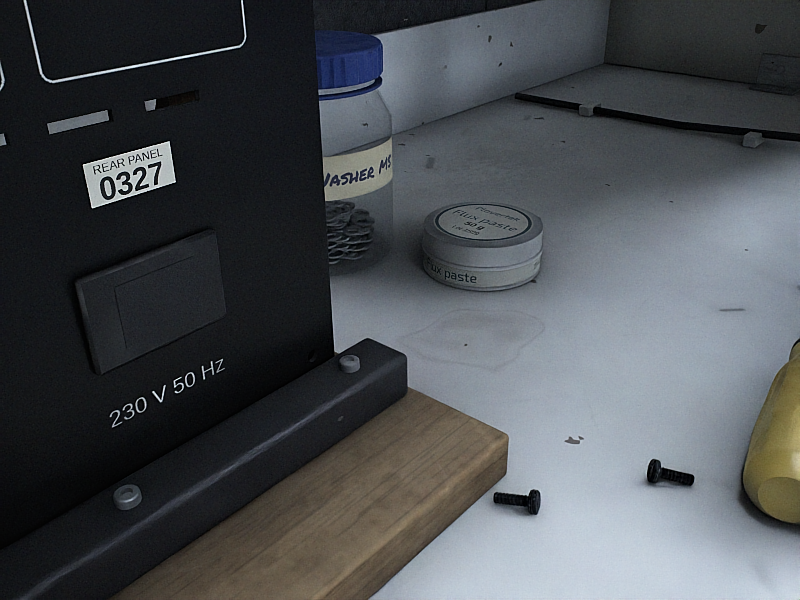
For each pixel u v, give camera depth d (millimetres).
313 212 249
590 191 515
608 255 428
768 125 646
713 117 669
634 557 239
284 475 242
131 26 184
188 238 212
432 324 364
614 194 510
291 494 238
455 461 251
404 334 356
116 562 201
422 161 573
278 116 226
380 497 237
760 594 226
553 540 245
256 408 247
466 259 385
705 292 389
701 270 411
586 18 806
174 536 214
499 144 607
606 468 274
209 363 235
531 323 364
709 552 240
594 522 252
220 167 216
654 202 497
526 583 230
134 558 205
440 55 646
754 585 229
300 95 230
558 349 344
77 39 175
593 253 431
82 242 191
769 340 349
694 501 260
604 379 323
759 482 243
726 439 288
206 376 235
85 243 192
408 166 563
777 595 225
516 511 256
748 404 307
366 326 363
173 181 205
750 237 447
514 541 245
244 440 233
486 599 225
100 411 210
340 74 363
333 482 243
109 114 188
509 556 239
